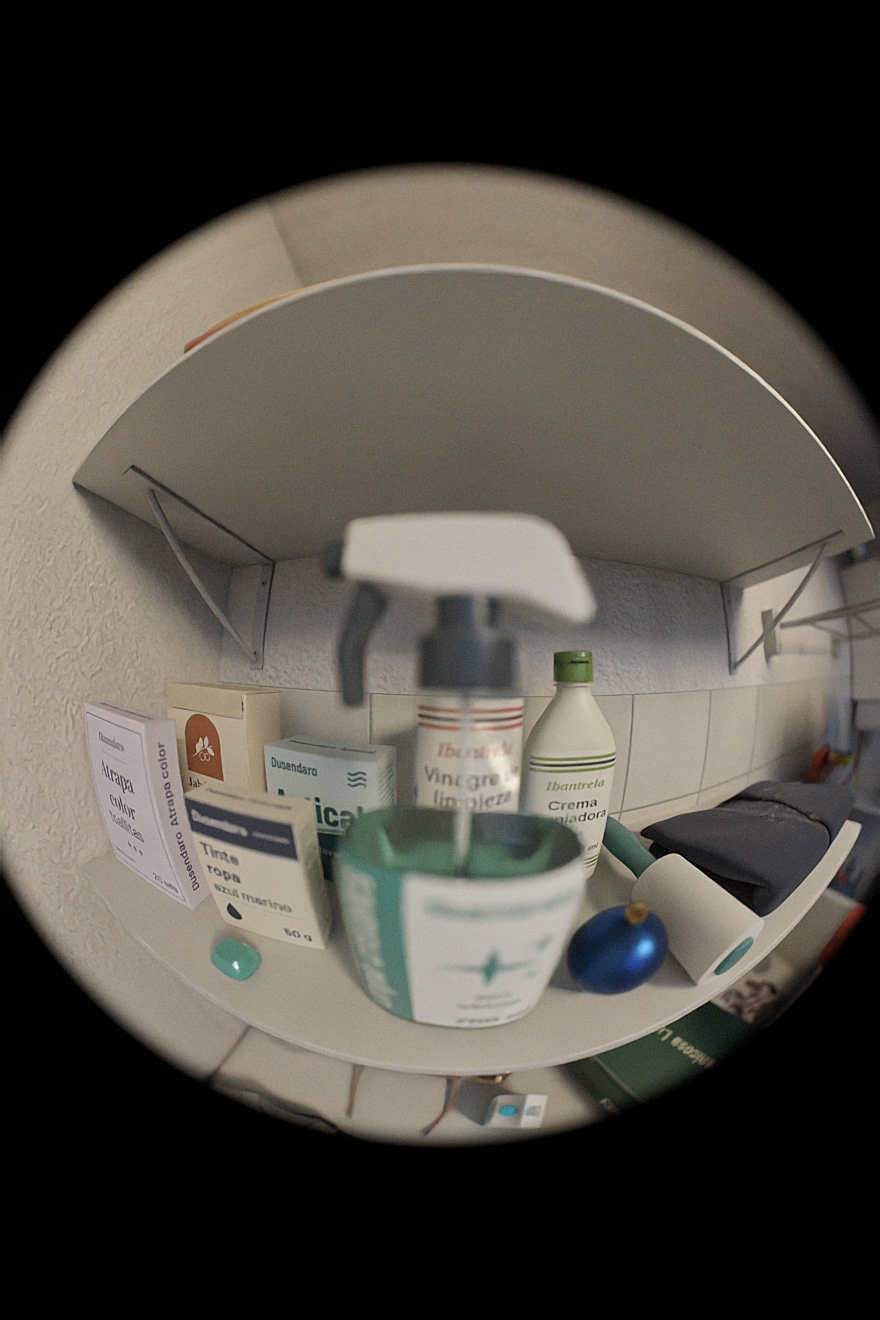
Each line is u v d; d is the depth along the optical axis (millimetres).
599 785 182
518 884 59
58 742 63
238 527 214
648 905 103
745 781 248
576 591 78
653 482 142
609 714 276
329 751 204
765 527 129
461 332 64
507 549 83
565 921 59
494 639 79
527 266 145
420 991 55
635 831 239
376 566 89
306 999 57
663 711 271
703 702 268
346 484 179
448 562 85
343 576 103
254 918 98
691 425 80
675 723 269
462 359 80
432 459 156
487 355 77
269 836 108
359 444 138
